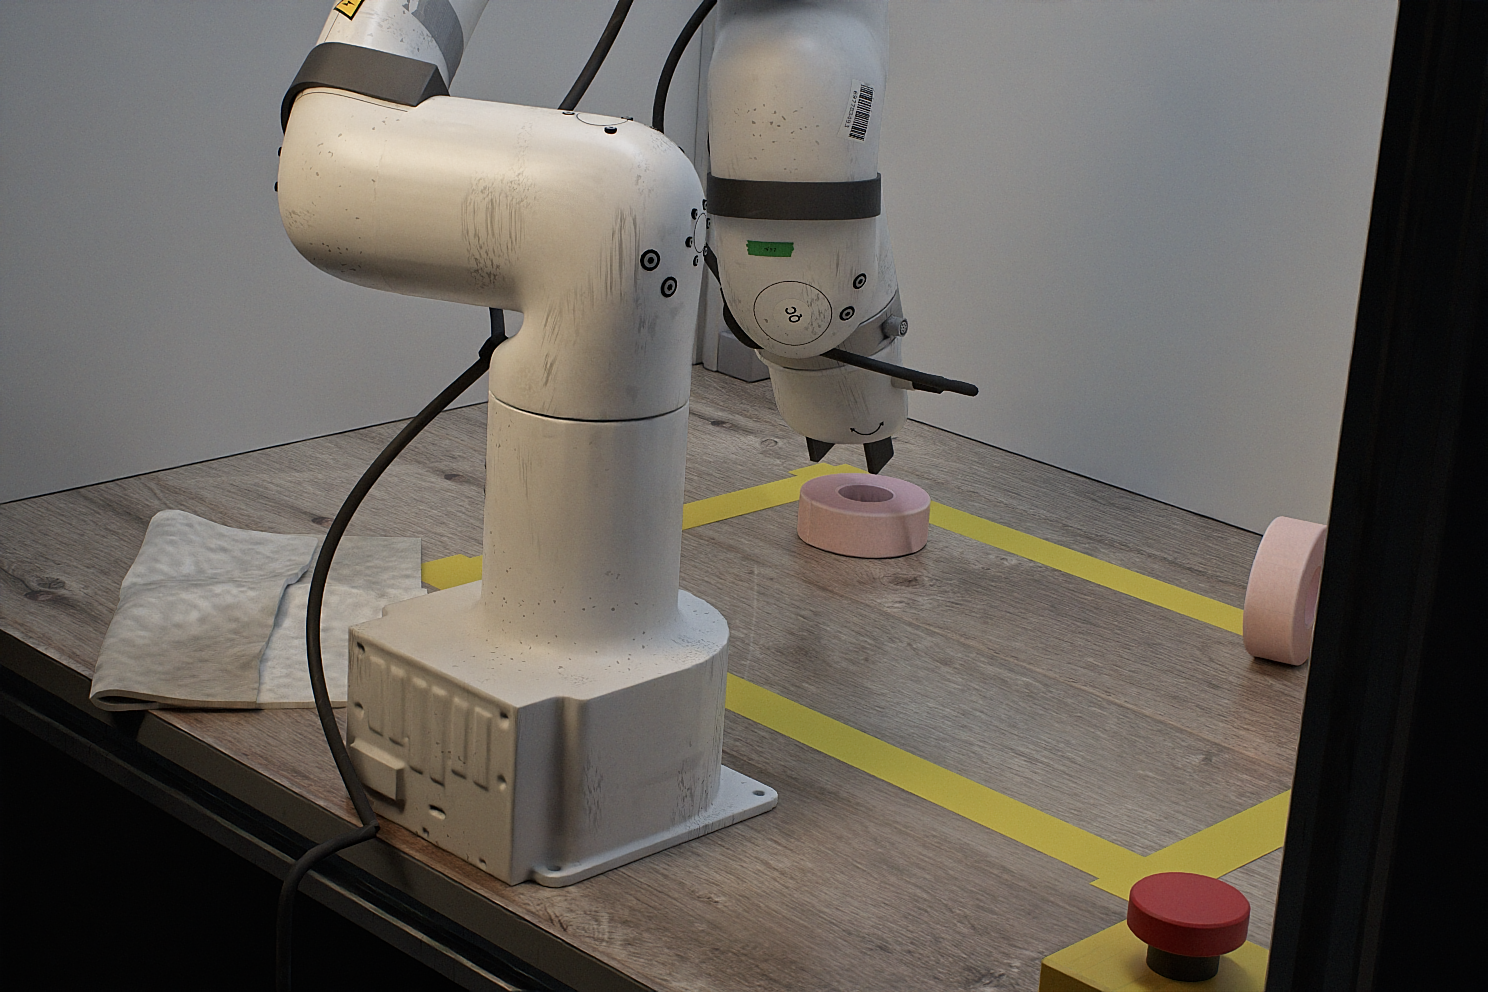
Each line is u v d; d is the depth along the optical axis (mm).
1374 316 754
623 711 1094
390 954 2283
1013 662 1347
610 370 1077
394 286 1107
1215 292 1541
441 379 1666
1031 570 1472
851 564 1464
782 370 1415
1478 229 727
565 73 1671
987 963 1055
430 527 1478
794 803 1179
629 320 1072
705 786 1147
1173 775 1231
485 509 1127
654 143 1075
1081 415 1623
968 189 1652
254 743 1203
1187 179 1540
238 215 1529
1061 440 1637
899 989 1031
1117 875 1132
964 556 1487
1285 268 1506
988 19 1618
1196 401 1564
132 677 1238
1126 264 1580
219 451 1562
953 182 1659
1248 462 1546
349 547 1431
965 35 1632
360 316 1609
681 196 1073
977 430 1681
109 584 1370
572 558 1102
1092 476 1626
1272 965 819
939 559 1480
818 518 1477
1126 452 1605
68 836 2008
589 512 1096
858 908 1091
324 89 1105
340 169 1087
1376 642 773
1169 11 1528
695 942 1056
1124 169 1569
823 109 1272
